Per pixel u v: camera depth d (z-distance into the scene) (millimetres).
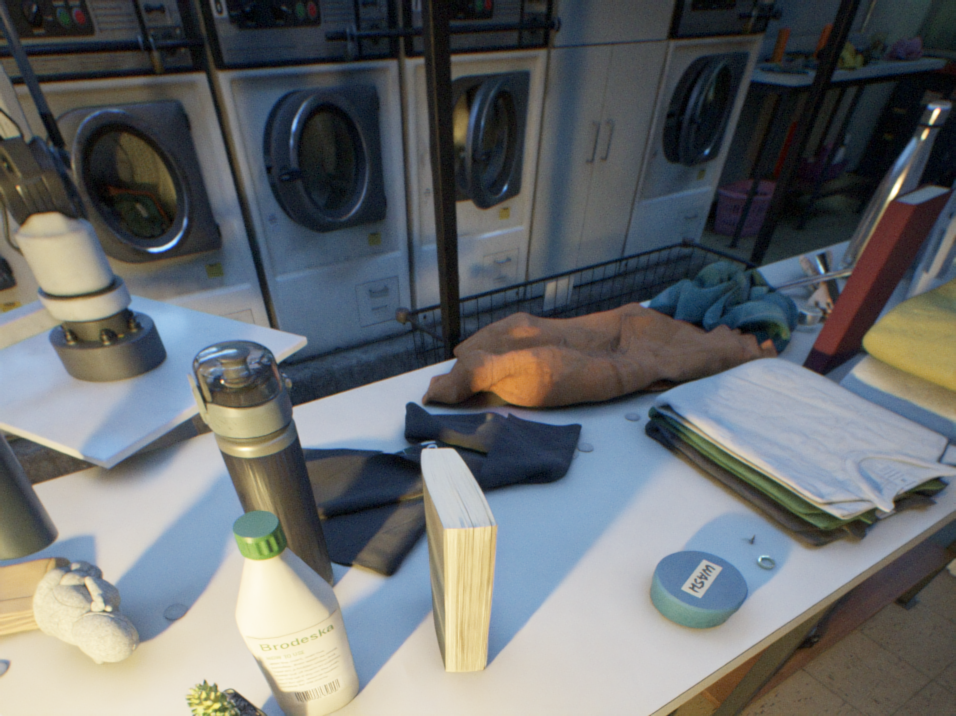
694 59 2336
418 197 2093
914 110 4570
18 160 428
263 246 1922
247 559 342
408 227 2200
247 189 1788
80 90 1452
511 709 487
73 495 681
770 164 4439
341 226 1975
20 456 1855
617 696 495
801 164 4246
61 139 669
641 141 2449
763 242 1597
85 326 753
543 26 1899
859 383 787
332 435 768
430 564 474
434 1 819
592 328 892
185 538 630
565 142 2263
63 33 1374
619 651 528
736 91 2513
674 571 550
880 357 752
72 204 669
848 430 689
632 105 2313
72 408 742
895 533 637
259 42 1576
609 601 569
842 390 739
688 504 671
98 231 1644
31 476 1908
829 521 606
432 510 395
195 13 1525
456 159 2430
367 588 580
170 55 1495
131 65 1472
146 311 948
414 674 510
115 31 1418
